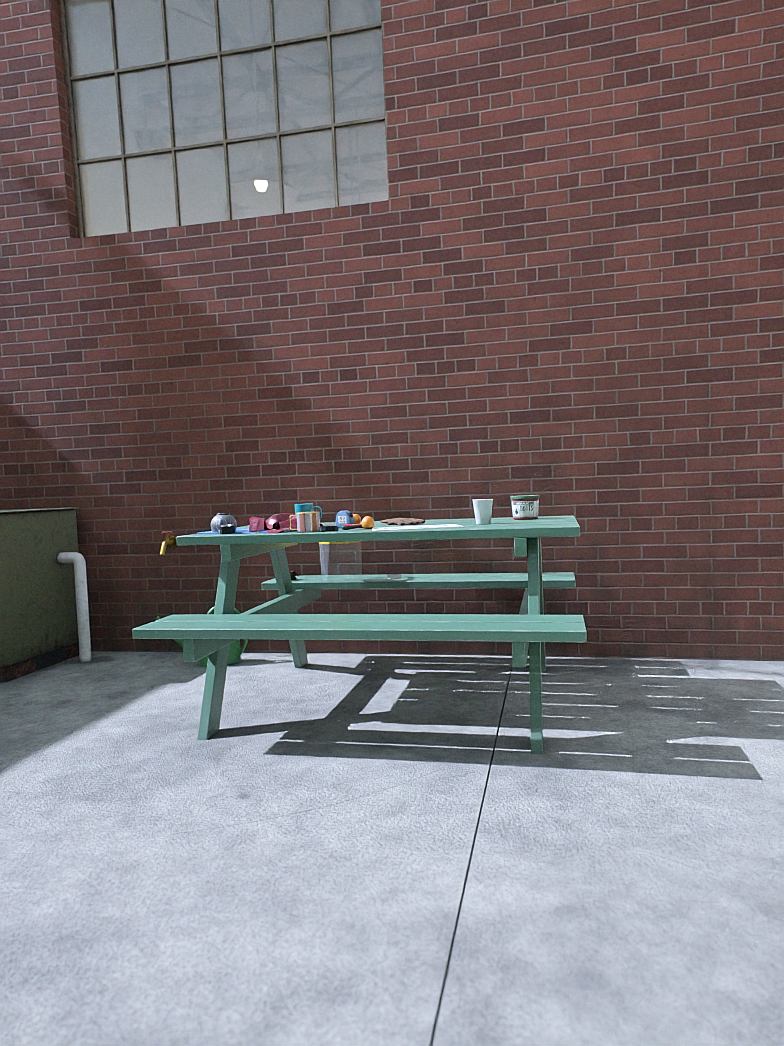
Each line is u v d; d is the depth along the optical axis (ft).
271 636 7.601
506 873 5.288
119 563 13.180
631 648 11.306
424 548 11.922
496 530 8.049
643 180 10.833
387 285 11.769
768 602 10.835
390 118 11.585
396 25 11.473
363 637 7.379
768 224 10.513
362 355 11.937
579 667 10.871
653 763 7.186
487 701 9.363
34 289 13.178
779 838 5.685
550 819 6.086
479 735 8.128
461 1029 3.839
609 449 11.180
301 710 9.299
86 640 12.618
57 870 5.631
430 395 11.733
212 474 12.666
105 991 4.258
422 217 11.575
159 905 5.083
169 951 4.580
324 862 5.538
